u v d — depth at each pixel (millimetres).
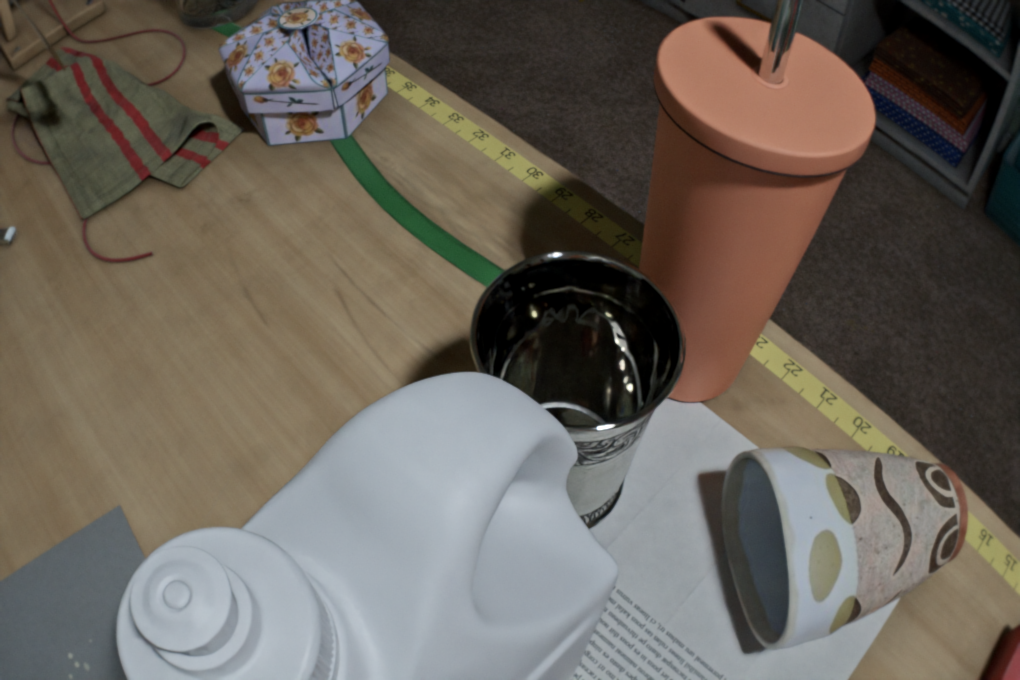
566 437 208
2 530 371
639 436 316
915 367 1505
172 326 447
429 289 461
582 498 343
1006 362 1511
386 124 542
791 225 298
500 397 185
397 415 170
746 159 268
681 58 290
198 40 614
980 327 1564
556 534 246
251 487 391
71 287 465
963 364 1509
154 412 415
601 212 495
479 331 306
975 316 1581
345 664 153
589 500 347
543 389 390
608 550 372
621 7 2210
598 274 327
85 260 477
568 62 2043
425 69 2024
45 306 456
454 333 443
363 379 427
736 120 269
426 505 161
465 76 2005
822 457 331
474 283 463
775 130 267
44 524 375
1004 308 1596
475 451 167
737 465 356
